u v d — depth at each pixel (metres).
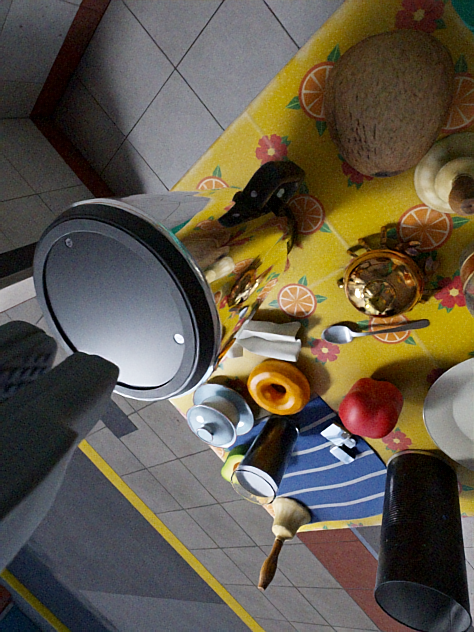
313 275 0.496
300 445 0.655
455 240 0.405
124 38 1.205
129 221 0.221
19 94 1.264
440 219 0.402
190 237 0.233
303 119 0.413
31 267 1.119
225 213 0.293
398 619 0.436
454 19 0.324
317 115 0.406
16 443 0.054
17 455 0.053
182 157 1.316
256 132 0.442
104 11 1.194
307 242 0.478
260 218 0.338
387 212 0.421
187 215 0.252
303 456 0.665
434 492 0.487
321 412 0.599
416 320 0.465
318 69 0.385
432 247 0.418
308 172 0.438
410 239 0.424
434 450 0.542
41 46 1.152
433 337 0.465
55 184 1.333
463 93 0.345
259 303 0.325
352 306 0.493
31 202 1.227
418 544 0.427
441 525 0.448
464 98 0.346
